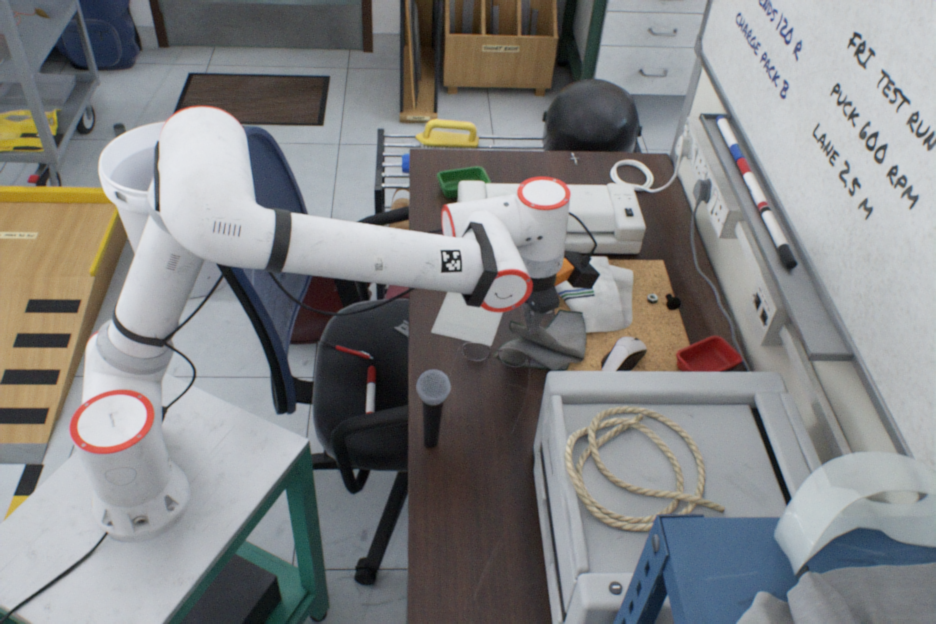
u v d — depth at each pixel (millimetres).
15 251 2600
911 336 1014
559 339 1512
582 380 1196
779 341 1375
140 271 1192
